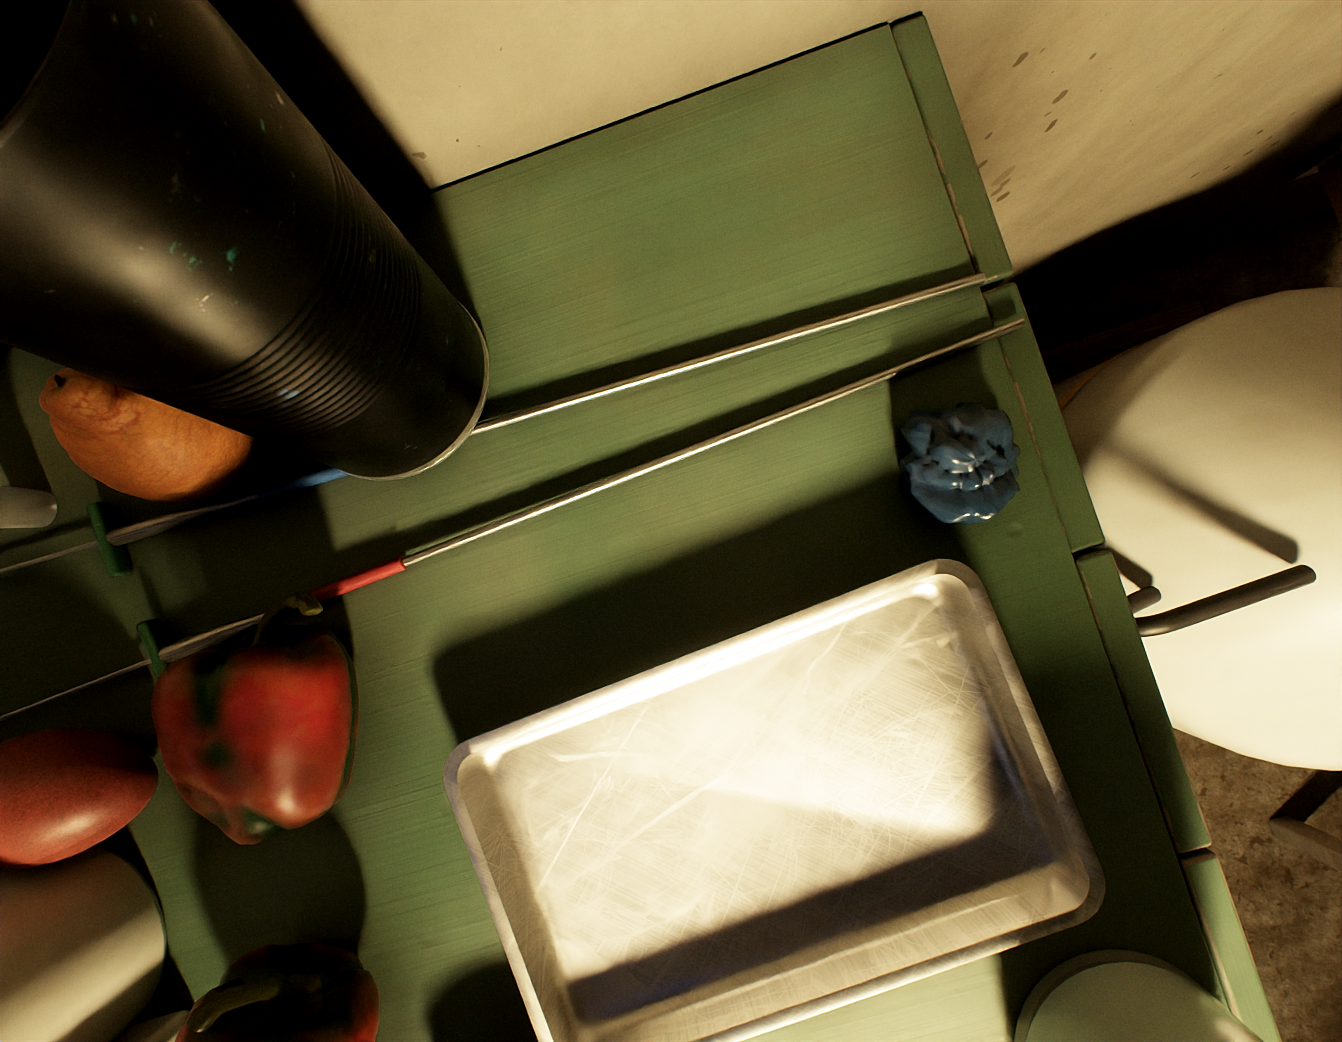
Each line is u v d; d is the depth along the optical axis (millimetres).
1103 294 1077
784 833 293
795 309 302
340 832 314
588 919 300
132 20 119
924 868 288
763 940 293
